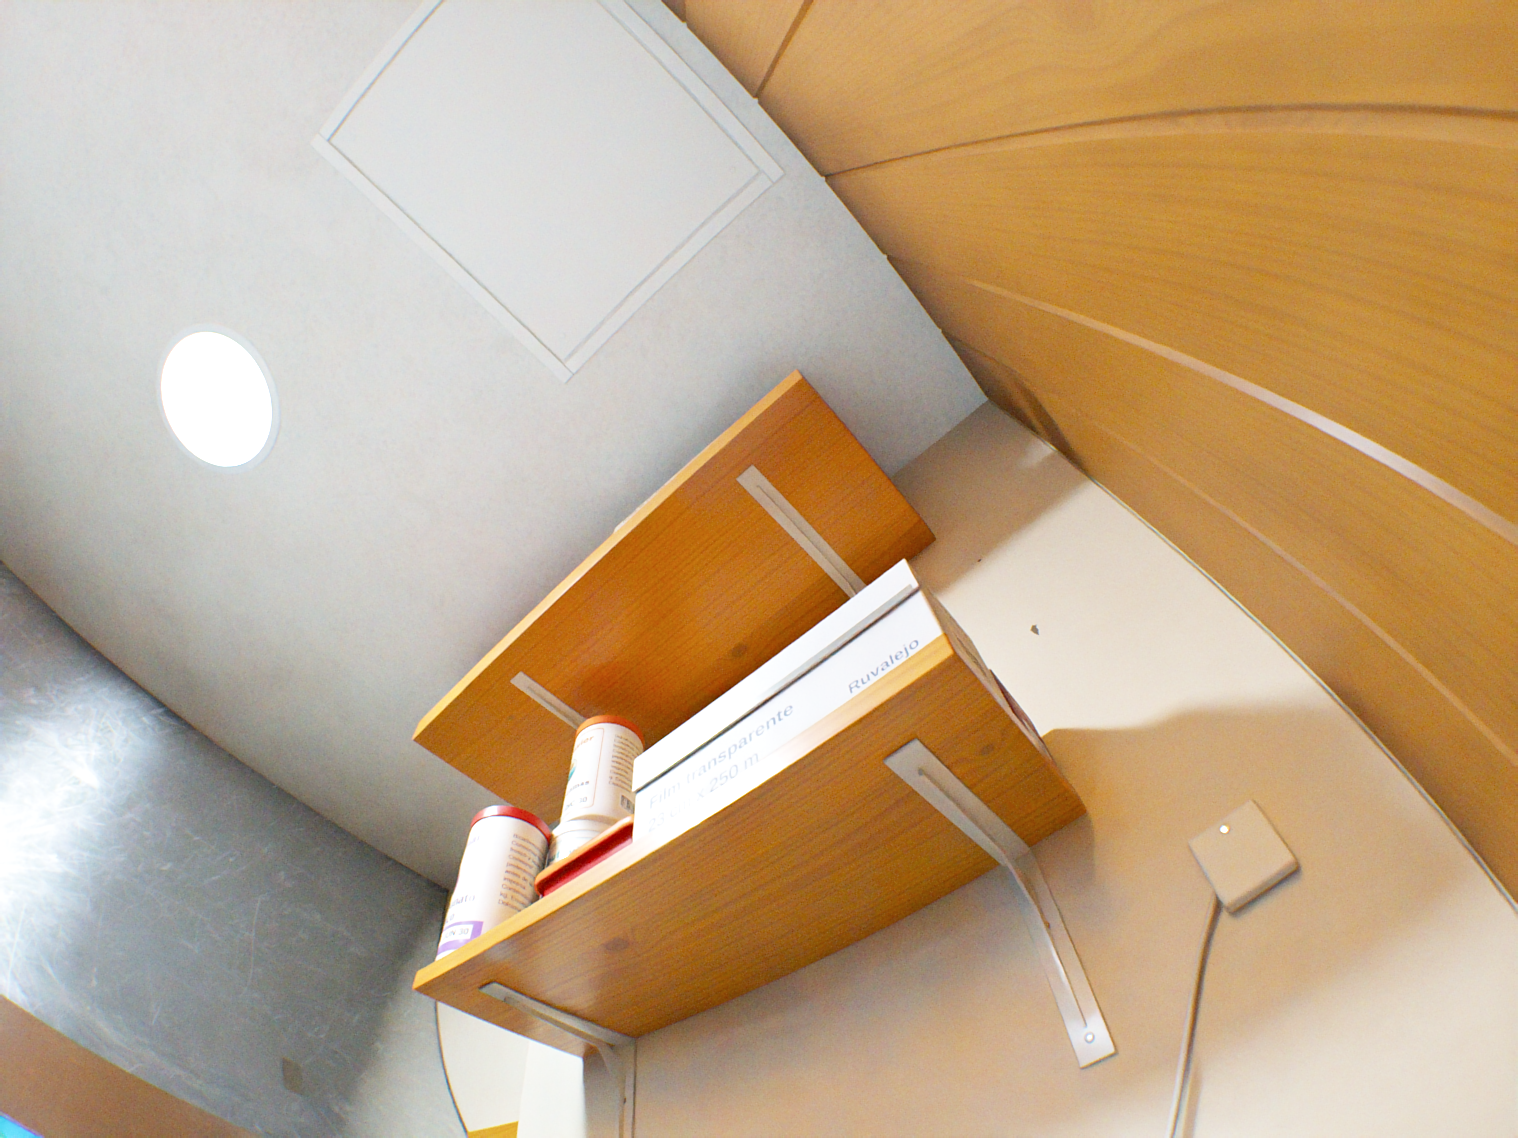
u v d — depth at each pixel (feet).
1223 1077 0.820
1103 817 1.338
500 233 2.372
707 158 2.284
